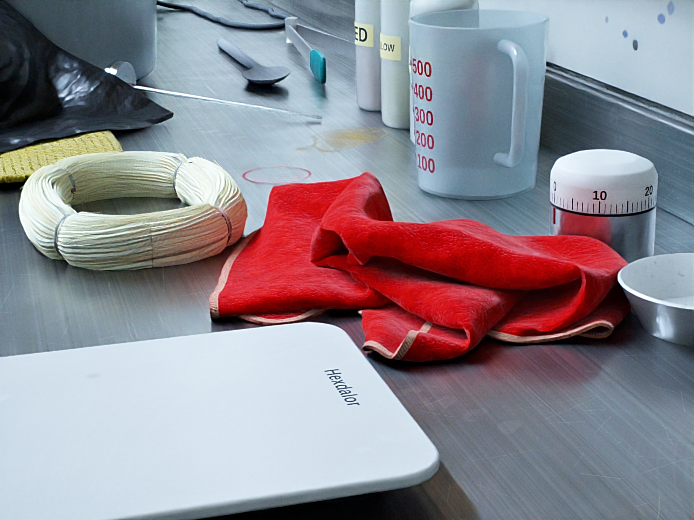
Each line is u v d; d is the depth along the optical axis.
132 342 0.621
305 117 1.192
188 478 0.489
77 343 0.671
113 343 0.670
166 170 0.928
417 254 0.689
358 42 1.202
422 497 0.509
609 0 0.951
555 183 0.765
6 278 0.772
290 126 1.157
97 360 0.601
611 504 0.500
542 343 0.658
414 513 0.497
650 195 0.755
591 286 0.662
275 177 0.986
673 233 0.831
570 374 0.620
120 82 1.210
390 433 0.522
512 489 0.513
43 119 1.148
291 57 1.512
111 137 1.095
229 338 0.624
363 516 0.495
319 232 0.723
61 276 0.773
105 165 0.927
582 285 0.664
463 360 0.639
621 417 0.574
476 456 0.541
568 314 0.662
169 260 0.785
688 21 0.848
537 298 0.701
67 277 0.771
